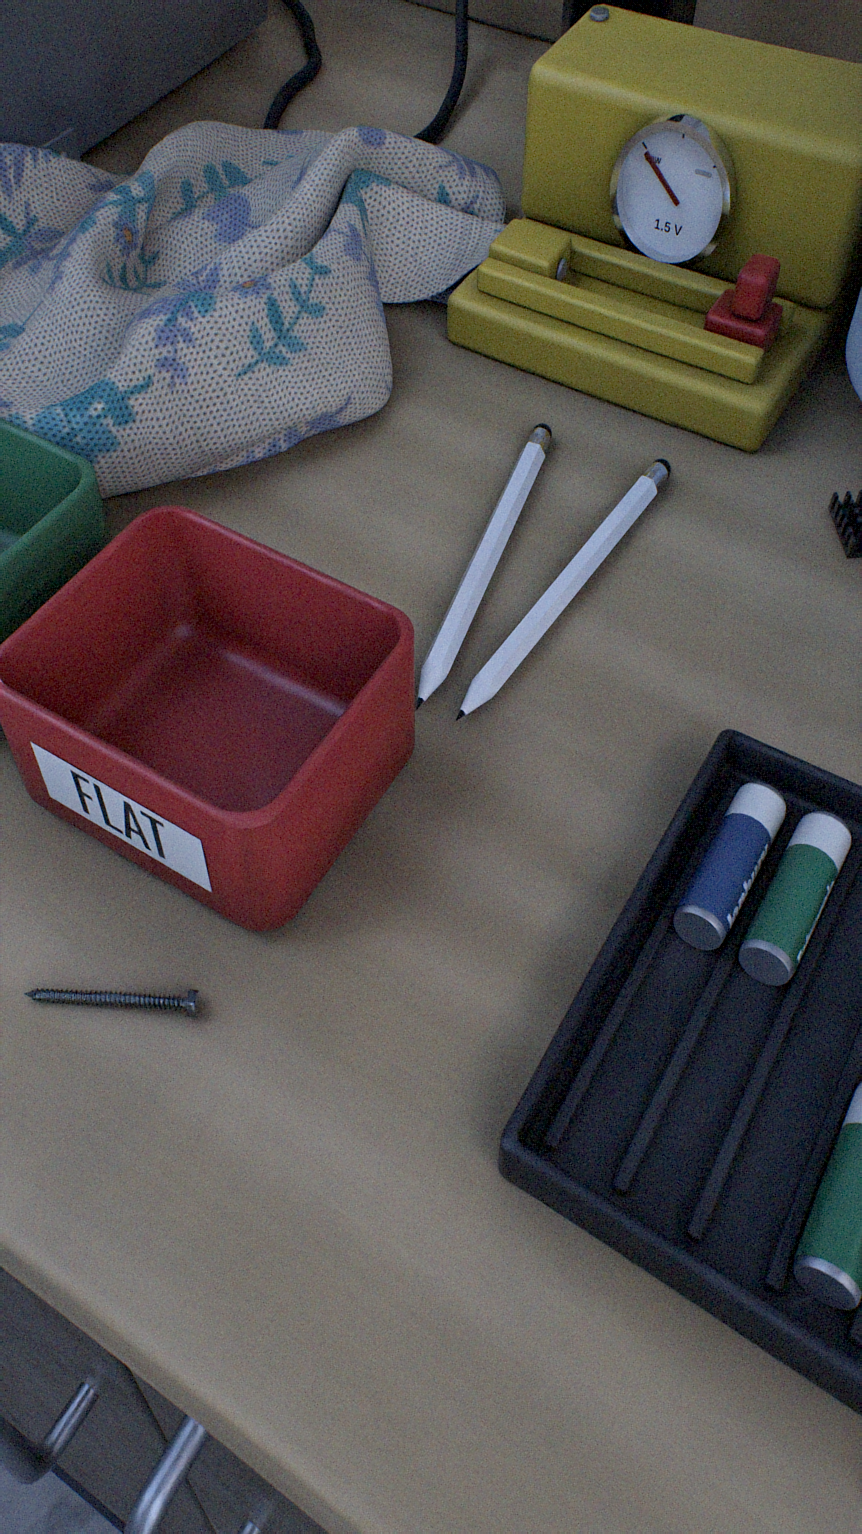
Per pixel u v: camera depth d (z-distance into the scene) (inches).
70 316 19.17
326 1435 10.54
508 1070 12.47
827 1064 12.32
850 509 17.21
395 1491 10.30
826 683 15.56
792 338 18.57
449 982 13.07
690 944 13.11
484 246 20.28
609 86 18.63
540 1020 12.80
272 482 18.07
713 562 16.92
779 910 12.71
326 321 18.02
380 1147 12.00
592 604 16.48
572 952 13.28
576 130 19.20
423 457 18.38
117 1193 11.78
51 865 14.04
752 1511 10.22
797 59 18.81
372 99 24.92
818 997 12.76
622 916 12.79
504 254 19.20
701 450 18.36
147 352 16.60
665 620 16.27
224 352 17.10
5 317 20.28
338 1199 11.71
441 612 16.43
